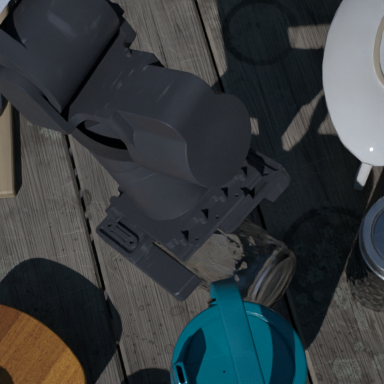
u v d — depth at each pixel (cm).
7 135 97.0
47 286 93.6
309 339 91.5
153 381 90.7
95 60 64.4
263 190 72.7
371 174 96.3
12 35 61.4
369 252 80.0
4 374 84.7
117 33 66.7
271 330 67.8
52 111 63.4
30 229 95.4
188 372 67.2
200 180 62.6
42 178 97.0
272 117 98.4
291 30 101.3
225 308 62.3
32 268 94.2
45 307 93.0
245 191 72.7
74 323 92.5
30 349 85.3
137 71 63.7
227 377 67.0
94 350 91.6
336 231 94.6
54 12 61.7
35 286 93.7
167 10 102.4
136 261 75.6
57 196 96.4
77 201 96.2
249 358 61.3
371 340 91.3
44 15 61.6
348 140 86.1
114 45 66.3
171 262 73.9
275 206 95.6
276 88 99.4
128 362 91.3
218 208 72.1
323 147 97.3
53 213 95.9
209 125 62.2
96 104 64.0
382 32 87.9
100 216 95.7
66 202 96.2
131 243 76.3
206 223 71.9
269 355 67.3
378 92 86.2
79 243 94.9
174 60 100.6
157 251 75.2
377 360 90.7
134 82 63.3
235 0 102.6
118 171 69.7
